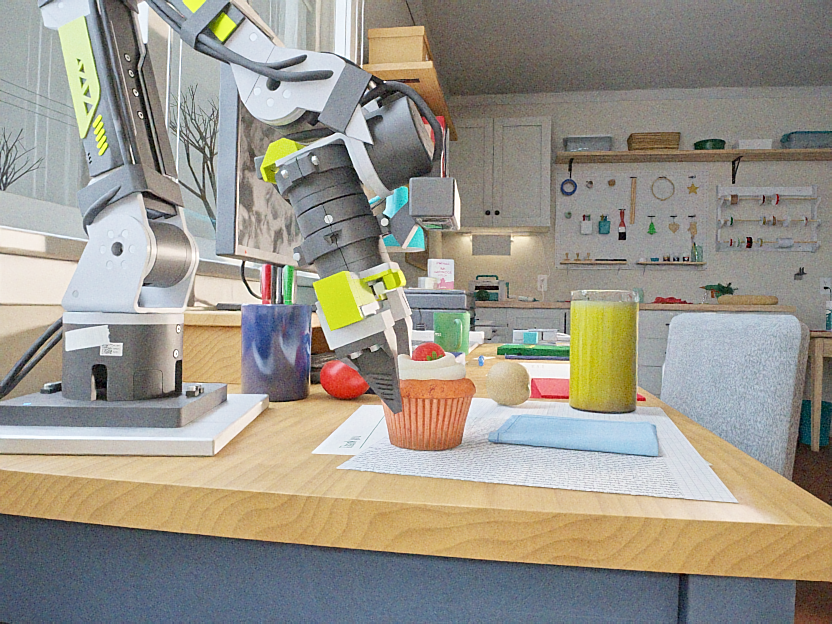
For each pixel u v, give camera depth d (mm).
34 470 360
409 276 3167
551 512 307
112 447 399
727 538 293
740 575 291
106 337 455
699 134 4198
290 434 483
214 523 337
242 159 799
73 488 352
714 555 294
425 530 317
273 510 331
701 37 3374
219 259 1238
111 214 471
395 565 355
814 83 3984
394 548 320
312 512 327
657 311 3668
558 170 4356
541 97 4351
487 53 3675
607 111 4303
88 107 475
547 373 983
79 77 475
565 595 339
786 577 288
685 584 322
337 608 361
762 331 722
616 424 521
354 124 416
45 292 694
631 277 4267
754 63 3701
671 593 330
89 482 350
